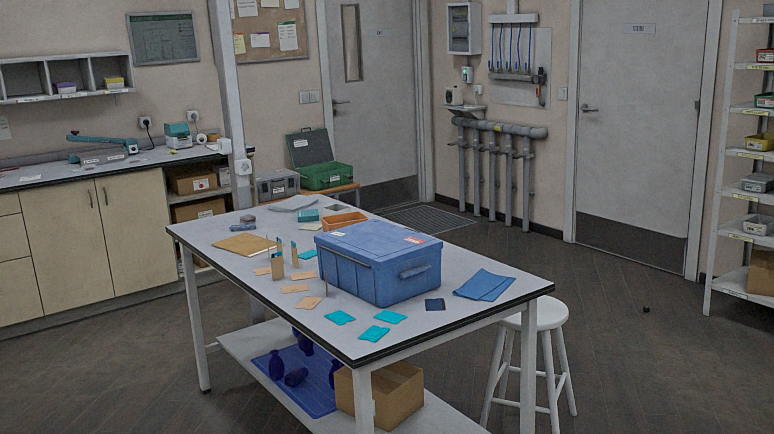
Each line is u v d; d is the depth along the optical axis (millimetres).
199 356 3241
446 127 6025
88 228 4061
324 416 2630
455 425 2535
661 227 4442
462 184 5893
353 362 1835
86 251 4082
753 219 3685
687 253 4311
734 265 4087
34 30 4195
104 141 4366
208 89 4901
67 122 4411
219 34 3055
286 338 3271
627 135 4507
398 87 5963
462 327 2122
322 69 5385
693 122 4109
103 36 4426
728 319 3802
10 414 3216
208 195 4476
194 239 2885
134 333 3974
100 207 4074
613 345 3576
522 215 5471
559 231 5161
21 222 3845
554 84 4923
